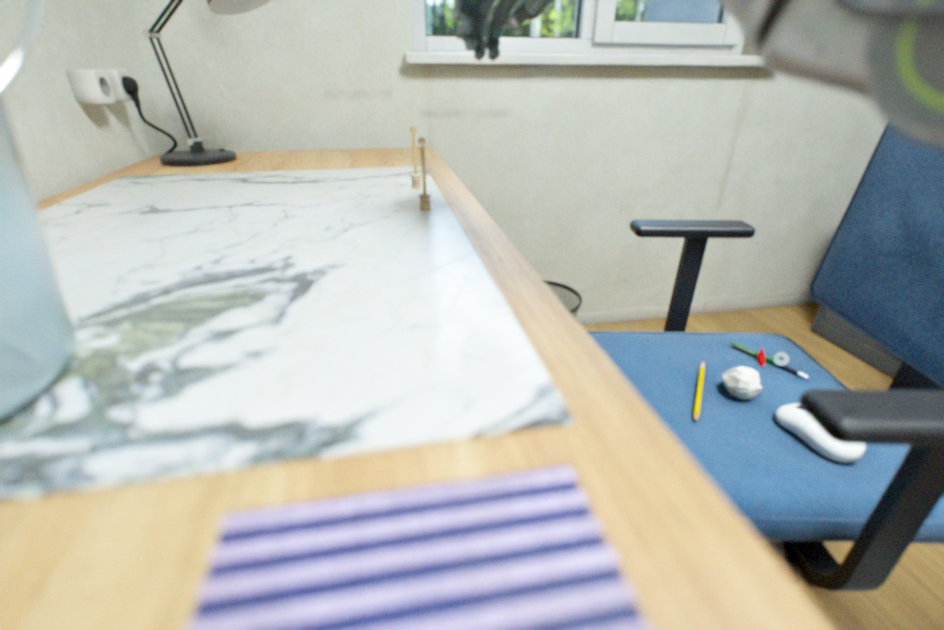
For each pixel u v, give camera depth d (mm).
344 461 269
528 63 1389
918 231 677
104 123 1042
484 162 1541
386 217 708
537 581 204
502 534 225
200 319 416
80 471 258
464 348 374
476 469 264
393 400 315
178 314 425
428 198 731
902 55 219
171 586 203
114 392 322
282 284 485
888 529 473
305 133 1399
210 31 1243
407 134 1456
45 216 706
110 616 192
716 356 853
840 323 1749
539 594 199
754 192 1792
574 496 245
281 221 687
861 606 909
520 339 387
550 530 227
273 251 573
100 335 391
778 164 1757
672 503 244
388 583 203
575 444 282
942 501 577
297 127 1387
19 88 798
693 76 1545
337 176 982
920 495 450
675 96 1564
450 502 241
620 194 1688
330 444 278
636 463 268
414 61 1328
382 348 374
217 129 1350
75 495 247
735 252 1904
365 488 252
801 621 191
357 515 234
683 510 240
